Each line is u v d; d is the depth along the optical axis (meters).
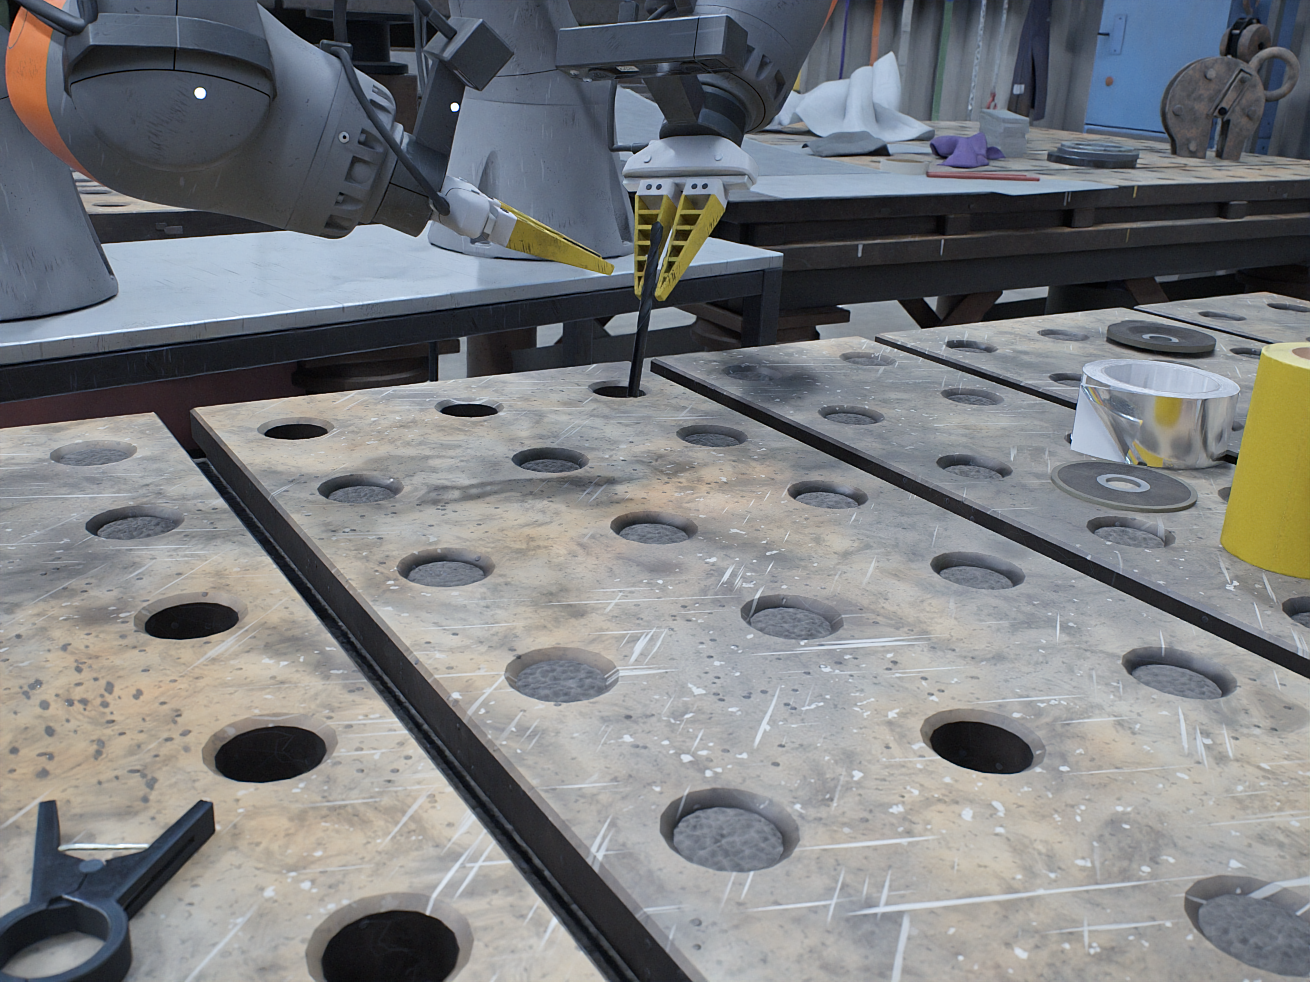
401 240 1.410
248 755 0.504
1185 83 3.326
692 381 1.027
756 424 0.910
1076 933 0.406
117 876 0.390
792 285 2.371
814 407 0.959
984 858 0.441
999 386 1.044
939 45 7.379
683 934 0.396
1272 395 0.683
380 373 2.011
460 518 0.713
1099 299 3.335
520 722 0.510
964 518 0.753
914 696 0.547
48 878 0.387
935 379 1.055
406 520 0.706
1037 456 0.873
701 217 0.827
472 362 3.428
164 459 0.779
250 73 0.643
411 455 0.809
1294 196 2.965
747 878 0.424
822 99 3.487
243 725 0.501
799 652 0.580
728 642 0.586
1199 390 0.911
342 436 0.838
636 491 0.768
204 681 0.528
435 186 0.743
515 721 0.511
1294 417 0.673
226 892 0.404
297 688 0.527
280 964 0.375
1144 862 0.443
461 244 1.346
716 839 0.450
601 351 2.975
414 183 0.738
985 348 1.188
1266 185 2.894
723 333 2.380
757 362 1.079
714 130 0.841
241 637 0.566
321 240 1.384
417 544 0.675
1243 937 0.412
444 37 0.751
